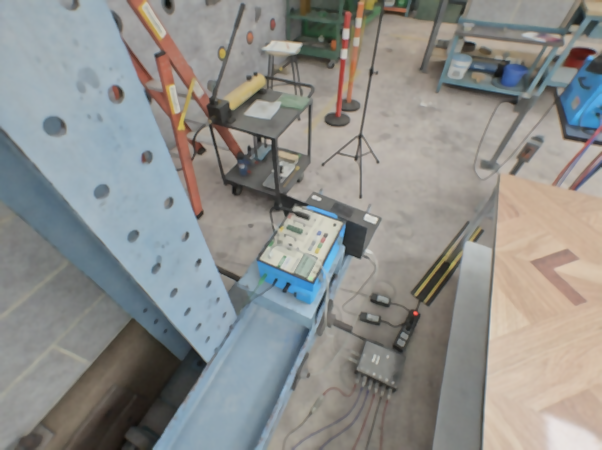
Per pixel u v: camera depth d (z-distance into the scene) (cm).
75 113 33.5
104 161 38.6
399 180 234.2
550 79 284.0
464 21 297.2
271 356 97.9
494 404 73.4
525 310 89.4
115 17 186.0
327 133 278.5
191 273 66.2
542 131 278.9
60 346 88.0
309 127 205.6
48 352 85.1
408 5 507.3
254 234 199.4
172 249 57.3
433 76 360.1
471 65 325.6
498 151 231.9
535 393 74.9
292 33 387.0
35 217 60.6
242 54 310.8
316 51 365.3
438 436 107.3
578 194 122.4
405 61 391.0
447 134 276.7
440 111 304.6
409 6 507.7
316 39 391.5
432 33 340.5
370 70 175.2
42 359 84.2
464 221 205.5
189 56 248.1
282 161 215.1
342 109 303.9
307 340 95.5
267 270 83.8
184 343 133.7
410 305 165.0
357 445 123.7
